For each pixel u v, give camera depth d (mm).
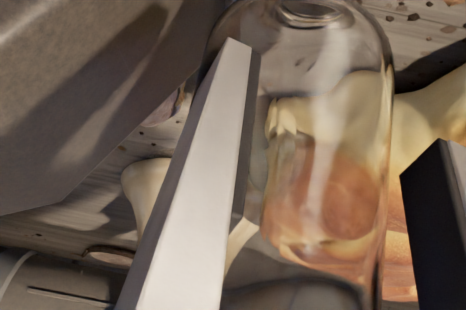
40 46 104
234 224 64
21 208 139
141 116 150
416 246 89
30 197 135
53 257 485
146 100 147
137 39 128
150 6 125
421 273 85
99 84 126
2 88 102
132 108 144
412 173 98
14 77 103
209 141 68
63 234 418
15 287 318
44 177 129
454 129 154
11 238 455
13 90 105
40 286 320
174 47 143
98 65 122
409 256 184
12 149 115
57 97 116
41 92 111
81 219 378
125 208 344
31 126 115
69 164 135
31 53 103
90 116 130
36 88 110
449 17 156
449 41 165
